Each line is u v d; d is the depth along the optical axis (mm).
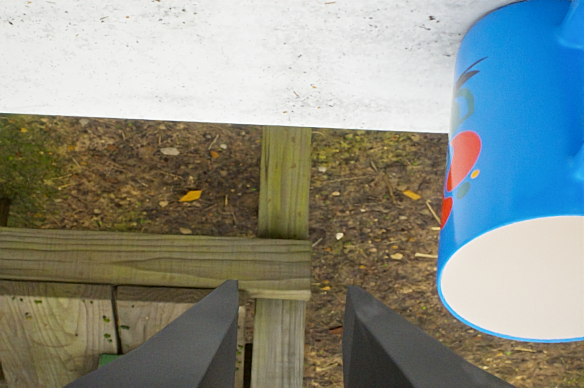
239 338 2047
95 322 2020
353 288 253
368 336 231
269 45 698
